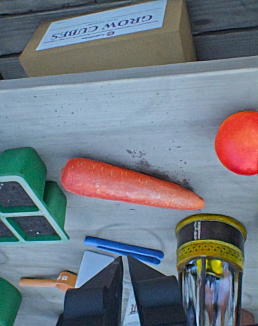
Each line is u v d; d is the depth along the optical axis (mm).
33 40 911
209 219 464
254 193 430
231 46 950
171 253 552
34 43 898
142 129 386
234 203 449
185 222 477
